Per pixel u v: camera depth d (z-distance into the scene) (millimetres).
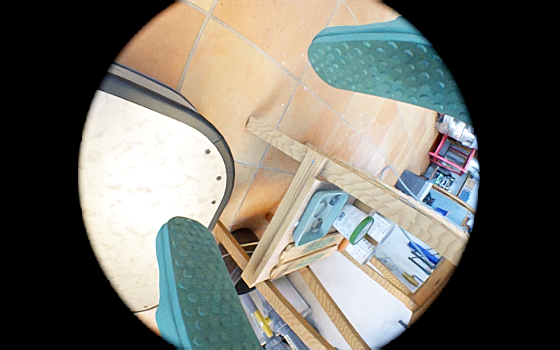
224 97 452
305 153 404
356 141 997
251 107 513
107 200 178
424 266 1279
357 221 471
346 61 58
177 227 68
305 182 381
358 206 552
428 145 2553
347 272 1073
